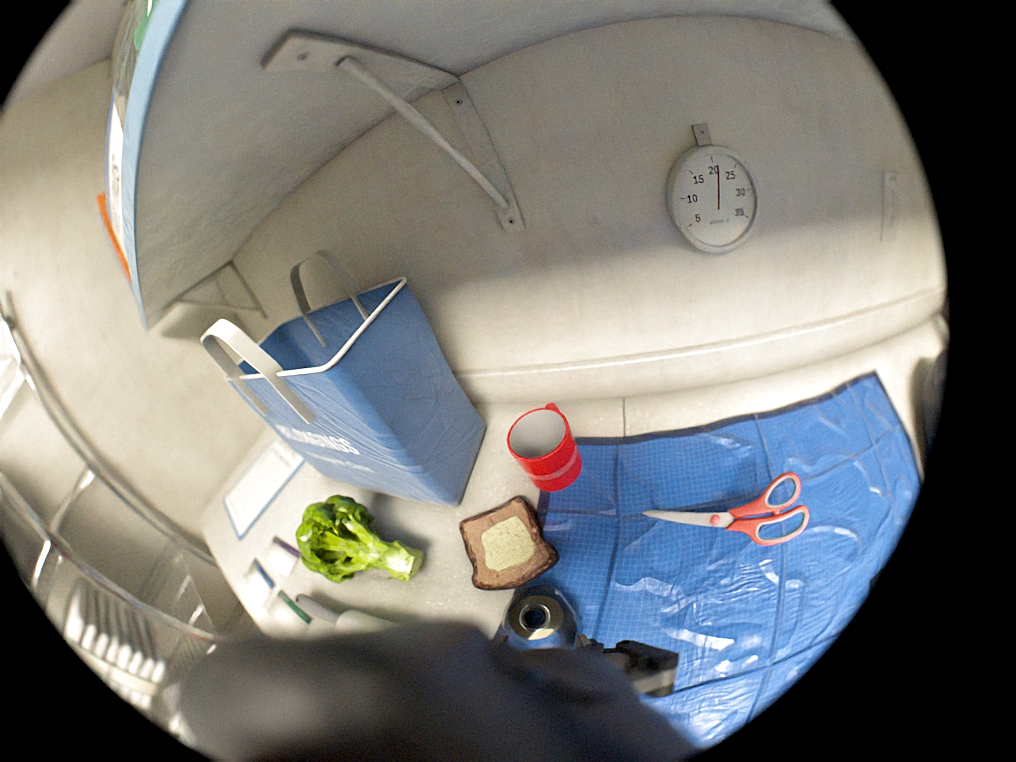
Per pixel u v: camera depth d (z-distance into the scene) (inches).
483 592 9.73
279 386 11.01
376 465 13.31
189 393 24.78
